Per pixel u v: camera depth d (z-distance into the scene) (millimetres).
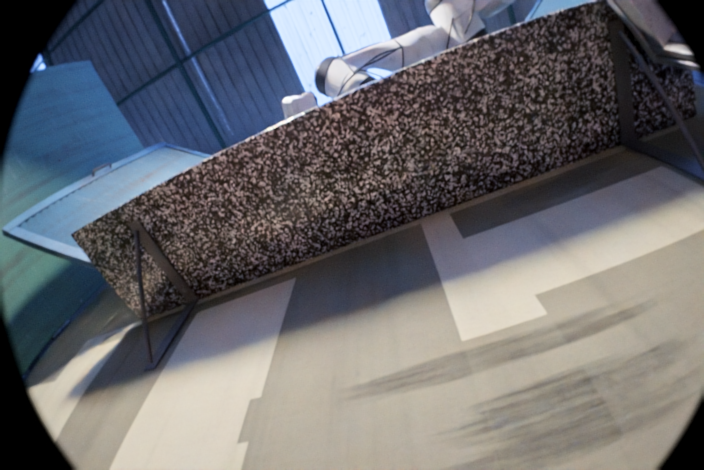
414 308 426
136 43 3168
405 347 377
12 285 835
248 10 3028
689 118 528
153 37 3158
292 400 375
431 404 305
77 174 1225
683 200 377
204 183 589
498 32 476
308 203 610
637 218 391
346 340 426
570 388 262
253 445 339
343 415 332
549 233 442
